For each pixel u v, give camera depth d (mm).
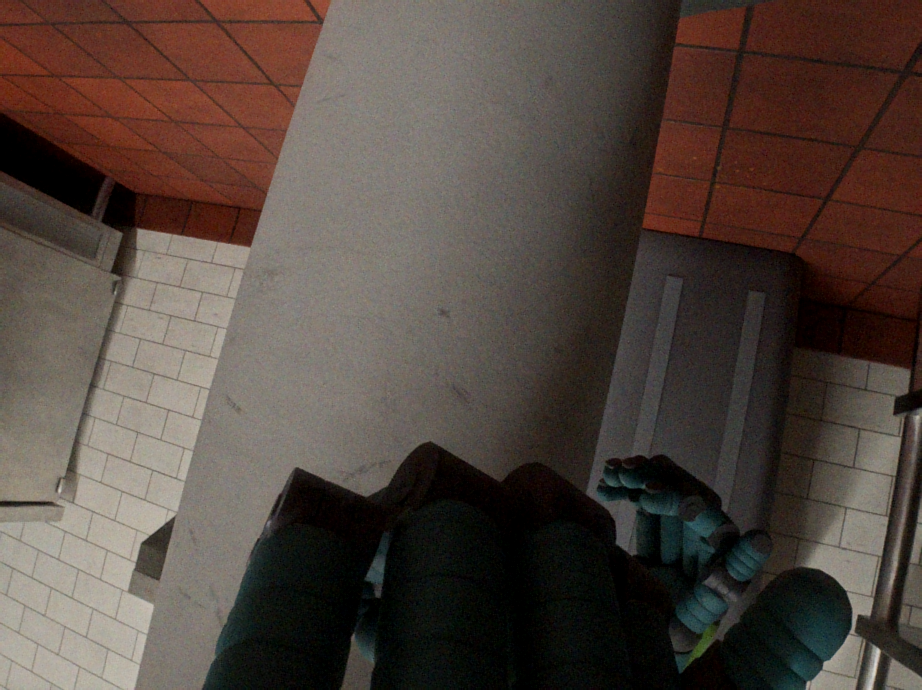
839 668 1196
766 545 300
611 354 245
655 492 315
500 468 205
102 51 1009
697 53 680
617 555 115
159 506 1653
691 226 1141
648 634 104
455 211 208
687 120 816
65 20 929
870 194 857
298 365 207
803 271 1198
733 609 1017
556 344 216
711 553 325
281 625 73
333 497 90
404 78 218
